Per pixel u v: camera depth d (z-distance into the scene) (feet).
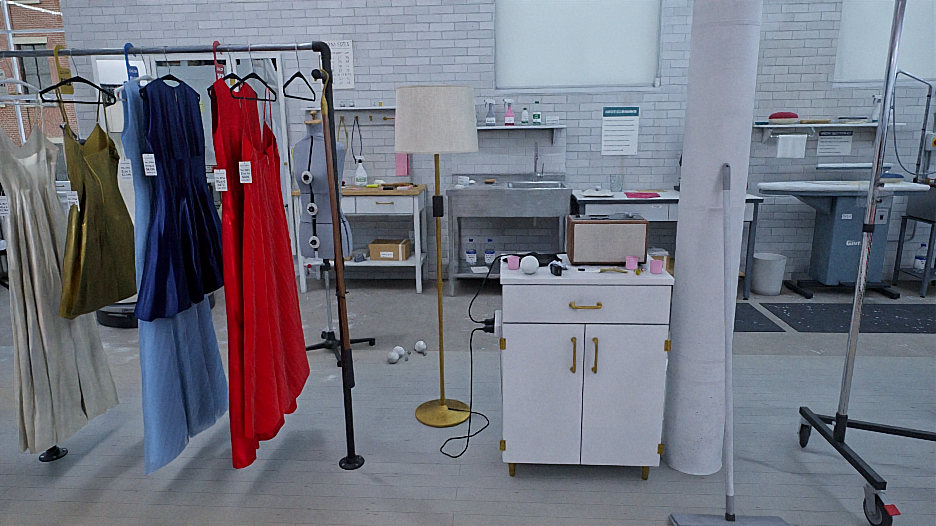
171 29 17.246
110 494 7.890
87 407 8.809
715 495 7.674
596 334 7.438
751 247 15.452
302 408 10.182
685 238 7.622
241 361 7.459
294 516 7.392
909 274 16.278
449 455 8.651
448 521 7.256
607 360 7.506
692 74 7.260
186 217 7.774
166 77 7.369
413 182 17.771
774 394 10.425
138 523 7.307
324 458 8.657
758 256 16.641
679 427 8.114
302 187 11.704
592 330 7.430
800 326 13.709
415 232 16.452
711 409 7.915
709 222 7.372
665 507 7.453
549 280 7.319
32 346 7.812
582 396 7.691
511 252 18.049
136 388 11.056
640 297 7.291
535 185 17.146
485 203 15.742
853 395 10.342
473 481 8.051
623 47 16.653
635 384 7.553
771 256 16.575
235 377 7.443
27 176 7.818
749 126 7.185
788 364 11.670
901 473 8.081
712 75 7.029
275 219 8.002
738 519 7.048
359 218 18.137
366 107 16.931
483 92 17.042
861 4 15.993
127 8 17.197
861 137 16.611
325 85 7.089
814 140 16.716
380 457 8.660
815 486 7.827
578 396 7.644
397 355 11.986
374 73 17.132
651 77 16.782
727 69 6.949
